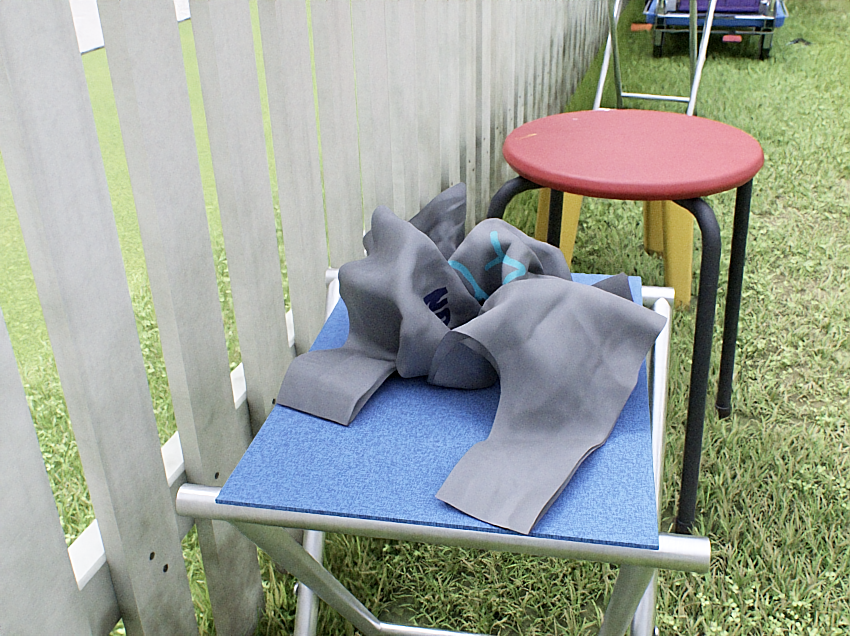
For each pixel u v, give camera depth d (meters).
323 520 0.484
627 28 3.923
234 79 0.751
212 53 0.717
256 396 0.879
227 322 1.615
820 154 2.404
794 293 1.665
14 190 0.539
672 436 1.263
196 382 0.747
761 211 2.065
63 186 0.559
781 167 2.310
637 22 4.325
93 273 0.598
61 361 0.596
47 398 1.410
